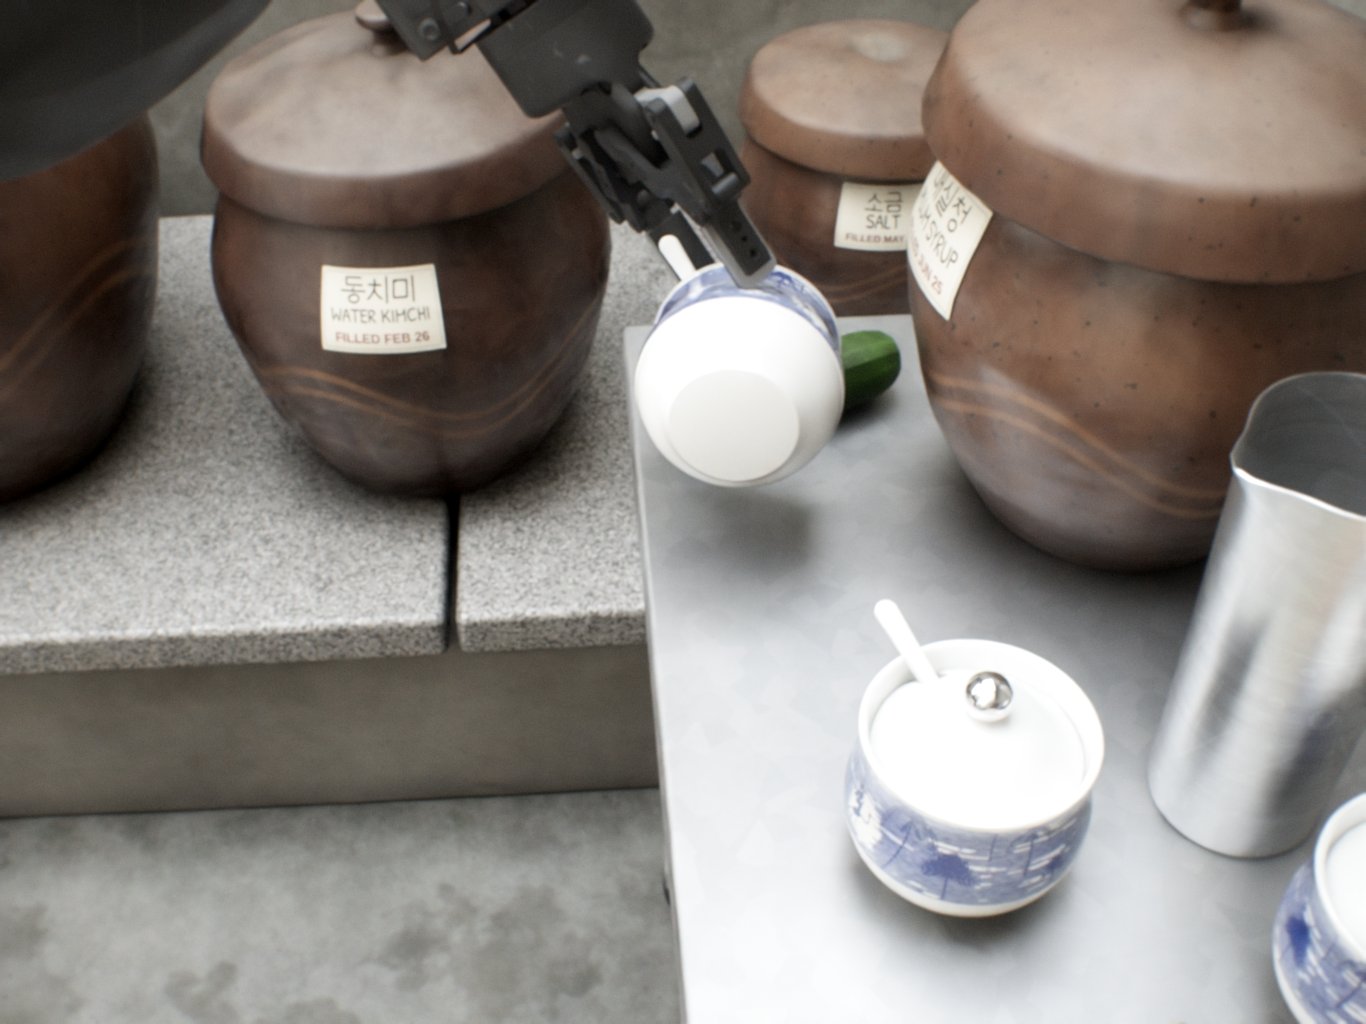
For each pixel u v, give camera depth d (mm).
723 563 811
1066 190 630
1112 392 672
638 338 959
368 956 1289
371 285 1115
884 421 898
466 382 1174
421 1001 1258
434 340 1137
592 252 1209
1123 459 695
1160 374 660
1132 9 675
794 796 699
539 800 1411
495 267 1135
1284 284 619
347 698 1308
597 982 1271
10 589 1248
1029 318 680
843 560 812
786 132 1316
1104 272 655
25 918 1312
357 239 1105
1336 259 616
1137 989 623
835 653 764
